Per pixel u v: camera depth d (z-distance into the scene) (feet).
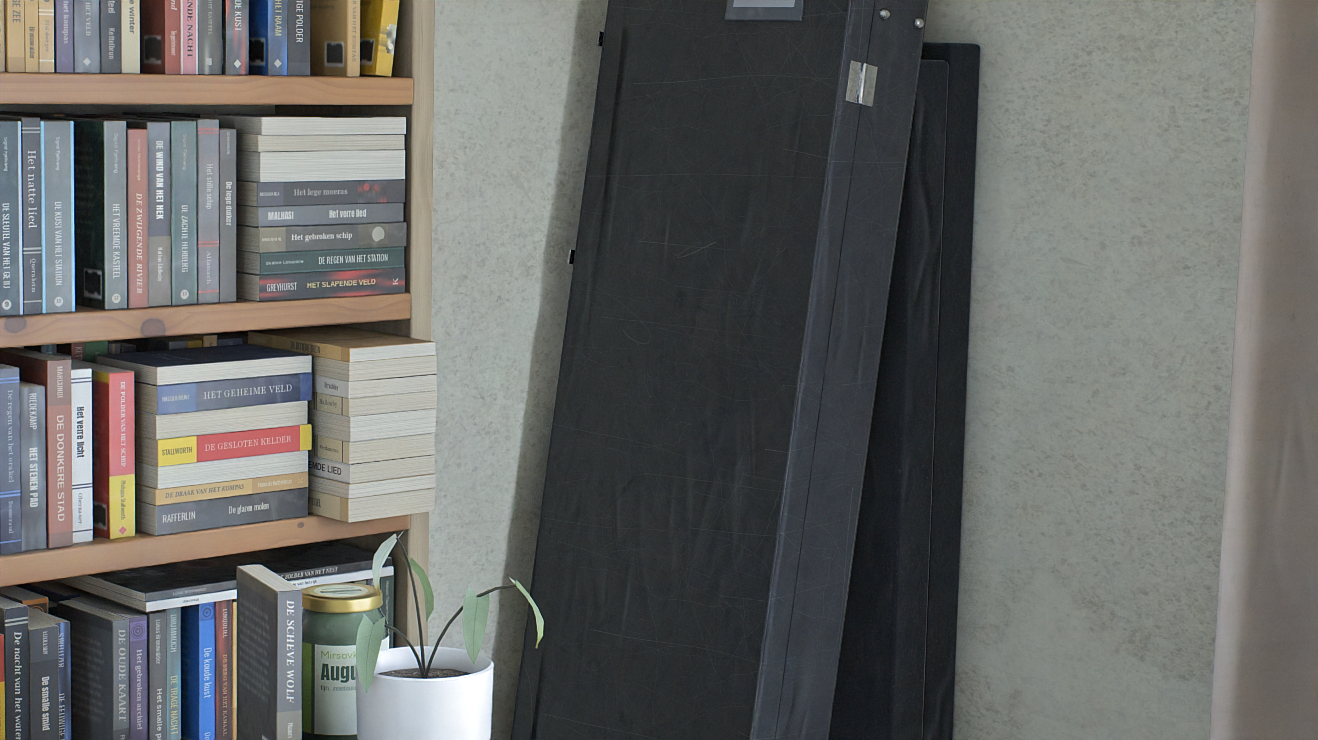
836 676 9.202
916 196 9.252
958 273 9.497
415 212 8.377
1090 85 9.090
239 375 7.959
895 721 9.505
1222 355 8.757
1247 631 8.245
